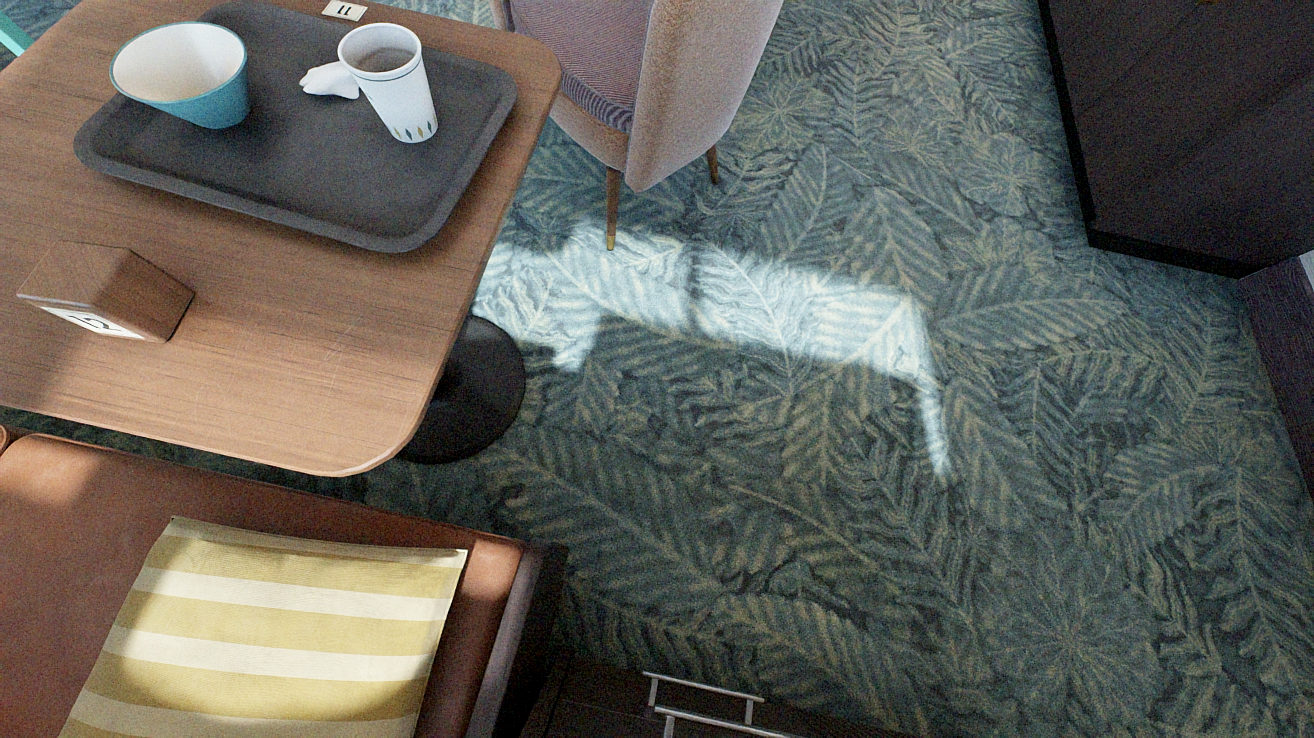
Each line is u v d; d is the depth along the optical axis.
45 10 1.590
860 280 1.435
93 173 0.496
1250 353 1.449
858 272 1.446
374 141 0.539
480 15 1.761
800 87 1.752
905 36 1.924
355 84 0.560
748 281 1.400
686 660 1.012
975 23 1.999
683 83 0.911
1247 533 1.225
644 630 1.027
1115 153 1.457
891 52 1.877
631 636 1.021
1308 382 1.333
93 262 0.380
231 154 0.516
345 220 0.494
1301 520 1.251
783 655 1.030
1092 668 1.071
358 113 0.553
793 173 1.582
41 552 0.610
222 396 0.418
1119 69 1.511
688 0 0.761
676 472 1.165
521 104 0.585
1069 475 1.246
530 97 0.590
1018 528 1.181
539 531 1.087
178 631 0.494
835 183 1.580
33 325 0.429
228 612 0.505
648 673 0.725
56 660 0.569
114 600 0.597
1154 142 1.341
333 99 0.558
